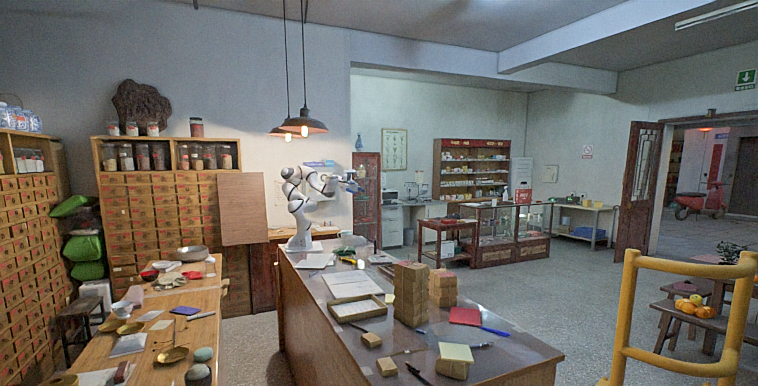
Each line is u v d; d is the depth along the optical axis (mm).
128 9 3164
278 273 2717
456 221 4894
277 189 3966
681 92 5223
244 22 3562
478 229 5048
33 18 2918
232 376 2615
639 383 2504
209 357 1358
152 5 3231
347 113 4161
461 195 7125
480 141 7130
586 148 6646
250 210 3417
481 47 4690
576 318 3542
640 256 2180
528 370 1142
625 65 5621
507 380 1107
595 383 2507
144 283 2223
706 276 1965
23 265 2382
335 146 4166
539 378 1188
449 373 1080
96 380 1232
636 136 5130
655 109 5551
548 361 1177
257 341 3124
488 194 7778
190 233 3303
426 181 7068
